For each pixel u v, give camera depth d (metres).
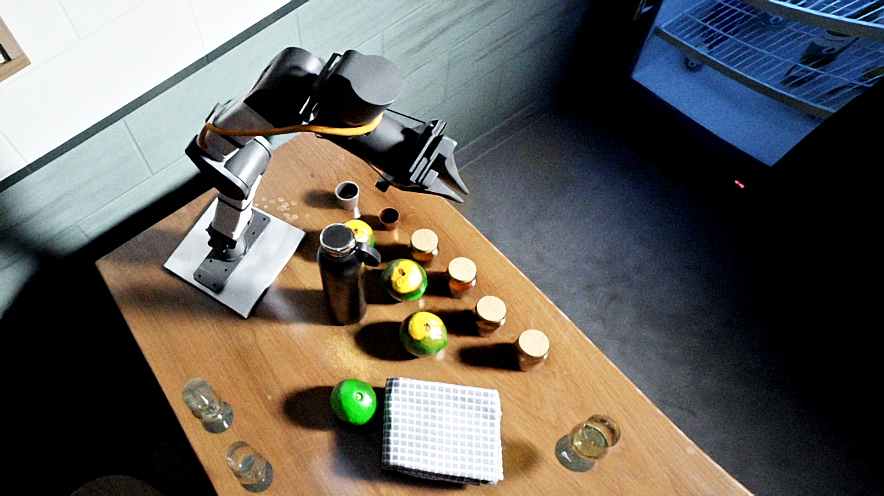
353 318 1.175
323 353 1.194
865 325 1.799
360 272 1.041
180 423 1.203
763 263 1.920
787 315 1.840
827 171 1.768
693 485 0.941
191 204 1.445
